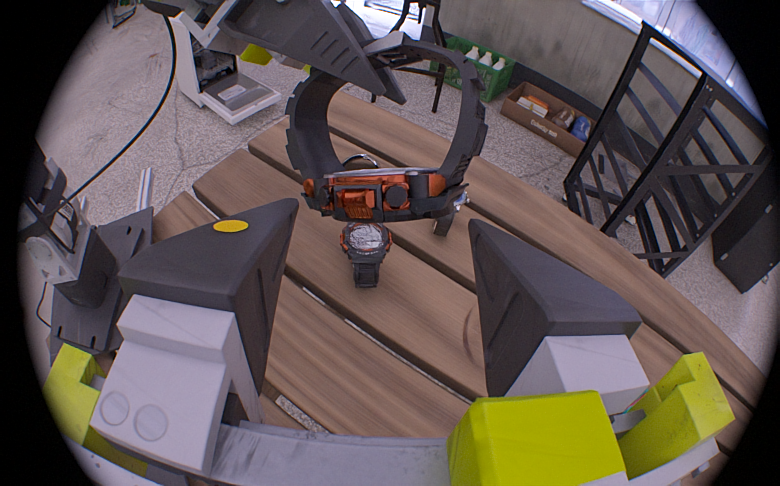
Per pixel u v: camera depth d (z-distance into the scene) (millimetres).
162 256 56
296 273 415
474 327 398
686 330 431
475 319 404
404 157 547
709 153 972
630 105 1795
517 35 1972
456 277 448
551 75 2038
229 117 1514
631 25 1410
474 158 571
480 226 107
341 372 349
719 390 50
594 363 56
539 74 2086
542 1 1676
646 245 1434
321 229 448
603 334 63
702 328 437
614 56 1643
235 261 60
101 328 283
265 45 92
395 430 321
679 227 1019
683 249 1138
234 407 52
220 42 97
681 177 1821
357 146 549
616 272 476
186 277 52
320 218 457
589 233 514
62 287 249
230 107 1554
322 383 339
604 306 64
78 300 276
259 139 535
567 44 1800
